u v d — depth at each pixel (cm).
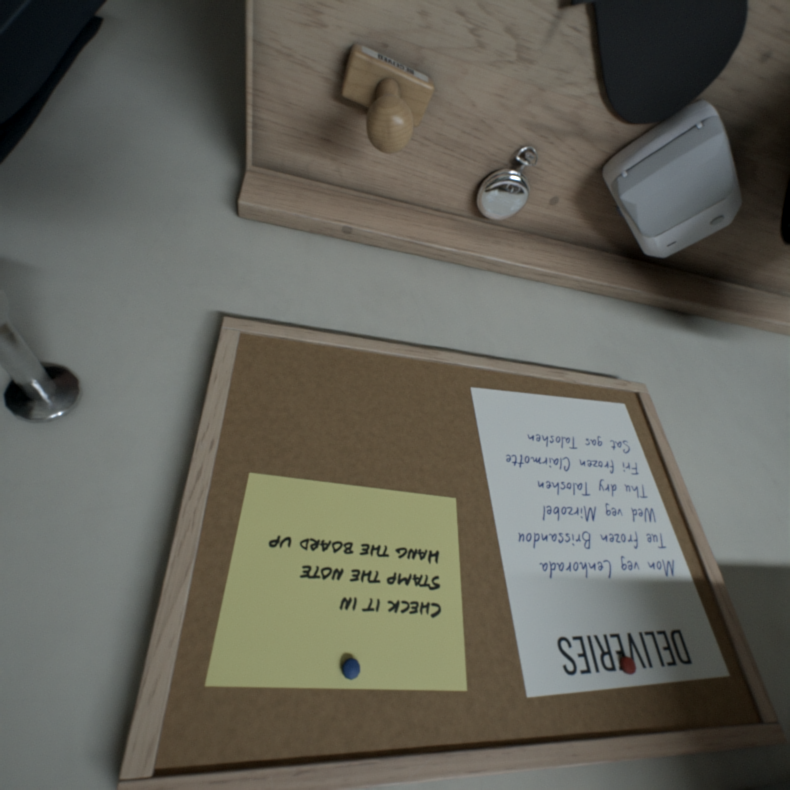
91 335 27.0
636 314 44.8
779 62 30.8
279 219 35.7
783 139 35.5
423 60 30.1
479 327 37.2
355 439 26.9
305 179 37.5
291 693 19.5
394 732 19.8
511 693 22.0
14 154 32.6
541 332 39.2
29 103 27.6
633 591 26.8
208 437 24.1
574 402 33.7
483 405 31.0
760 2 27.9
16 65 24.3
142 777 16.7
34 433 23.3
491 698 21.6
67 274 28.7
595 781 22.3
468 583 24.3
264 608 20.8
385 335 33.8
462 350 35.3
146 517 22.7
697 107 32.1
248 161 36.0
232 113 43.0
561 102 32.7
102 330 27.4
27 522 21.2
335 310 33.6
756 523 34.6
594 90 32.0
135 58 43.2
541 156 36.2
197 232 33.8
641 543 28.8
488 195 37.6
